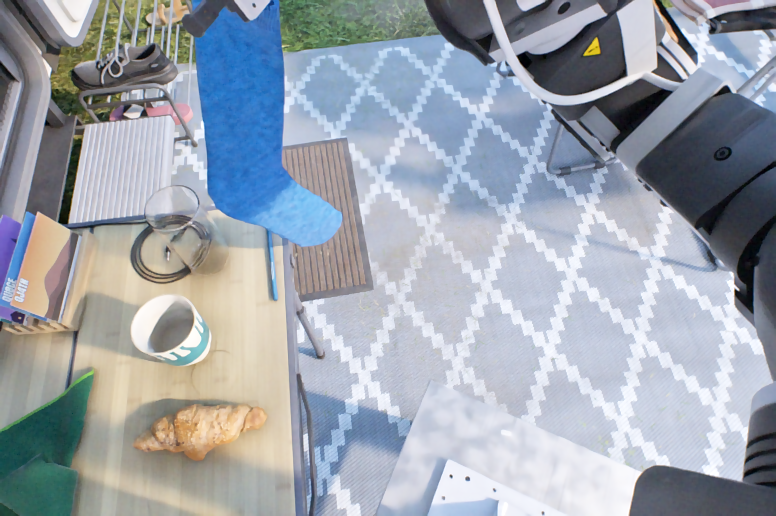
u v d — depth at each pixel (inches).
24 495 23.27
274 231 25.42
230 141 19.49
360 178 66.29
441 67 75.34
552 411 52.36
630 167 12.45
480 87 73.38
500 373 54.21
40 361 27.64
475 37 12.21
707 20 50.44
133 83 60.84
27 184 47.22
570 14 11.04
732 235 9.75
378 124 70.43
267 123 19.55
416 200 64.55
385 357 55.20
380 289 58.96
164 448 24.97
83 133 59.81
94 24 80.56
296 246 61.49
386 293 58.71
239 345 27.89
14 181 46.37
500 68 75.06
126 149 57.44
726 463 49.83
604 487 32.08
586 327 56.49
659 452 50.43
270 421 26.00
